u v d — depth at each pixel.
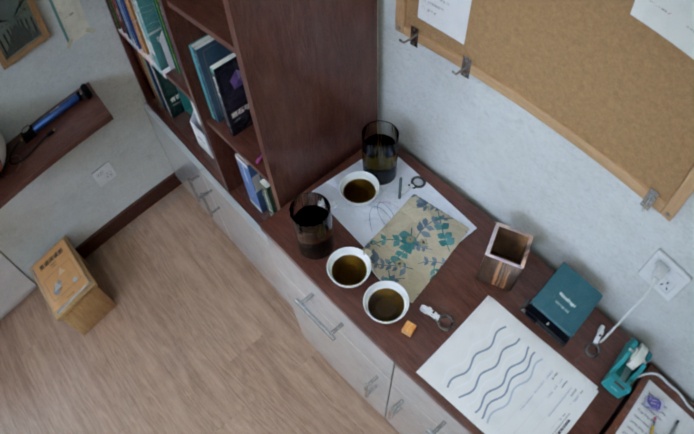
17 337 1.689
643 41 0.500
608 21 0.526
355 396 1.573
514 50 0.696
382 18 0.910
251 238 1.465
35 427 1.475
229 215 1.527
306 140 0.983
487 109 0.851
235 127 1.107
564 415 0.779
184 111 1.610
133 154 1.796
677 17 0.435
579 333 0.866
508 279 0.889
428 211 1.027
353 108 1.027
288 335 1.702
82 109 1.356
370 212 1.039
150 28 1.085
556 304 0.839
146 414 1.537
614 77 0.575
